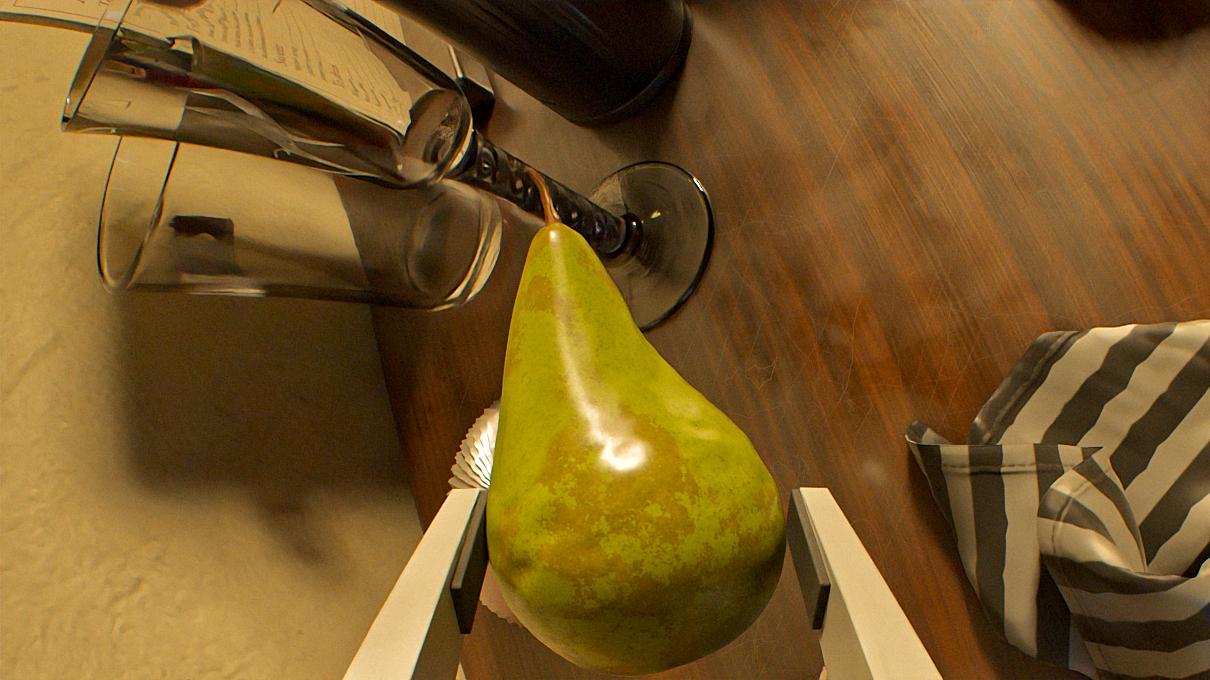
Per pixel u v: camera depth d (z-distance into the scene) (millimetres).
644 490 118
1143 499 170
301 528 270
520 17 168
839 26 189
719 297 223
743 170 213
